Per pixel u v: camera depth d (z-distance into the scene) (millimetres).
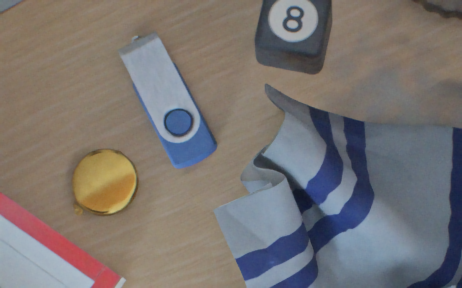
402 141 469
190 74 478
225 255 469
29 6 481
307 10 454
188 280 468
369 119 476
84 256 456
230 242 430
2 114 476
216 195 472
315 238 462
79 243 470
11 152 474
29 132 475
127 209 471
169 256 469
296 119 428
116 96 477
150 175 473
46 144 474
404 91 477
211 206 472
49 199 472
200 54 479
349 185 431
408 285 462
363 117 476
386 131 472
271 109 476
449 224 455
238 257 430
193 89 477
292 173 430
